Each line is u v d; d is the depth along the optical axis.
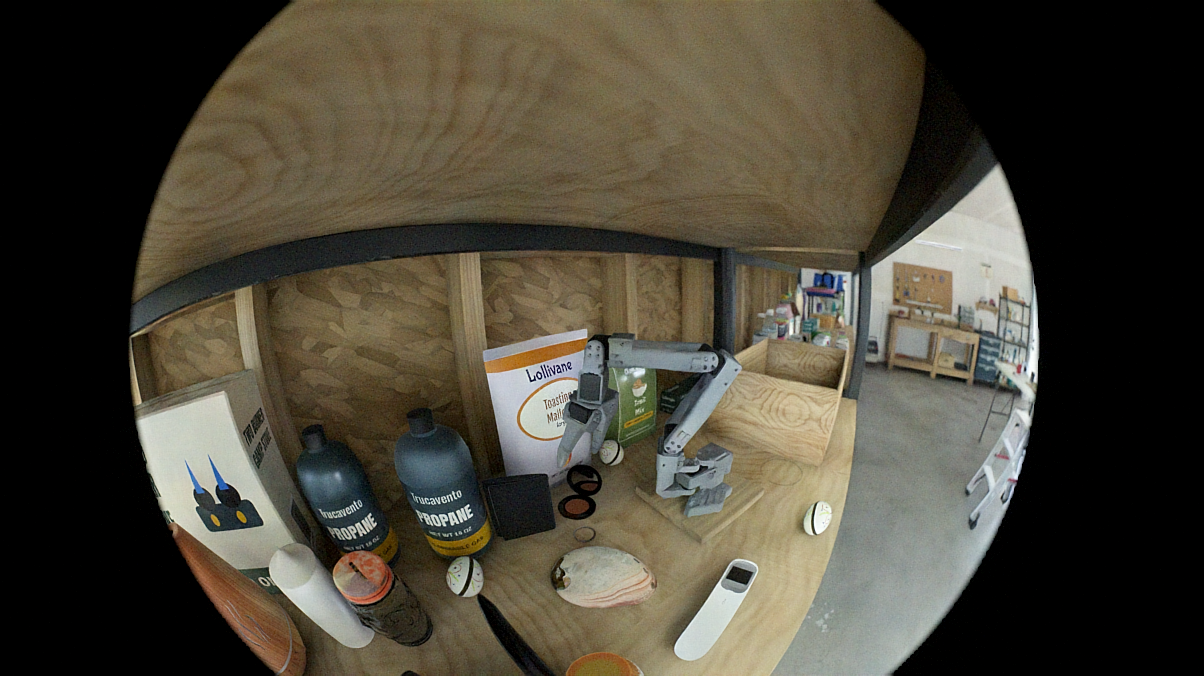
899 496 0.996
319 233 0.262
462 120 0.127
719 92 0.102
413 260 0.489
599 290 0.802
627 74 0.097
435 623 0.198
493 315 0.618
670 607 0.234
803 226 0.416
